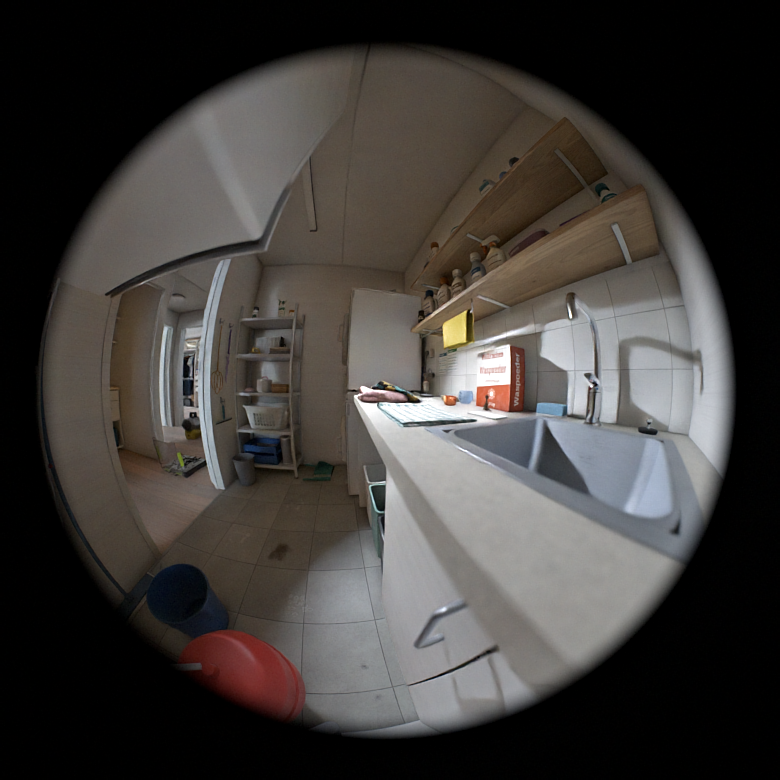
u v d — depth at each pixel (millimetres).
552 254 254
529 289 444
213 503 828
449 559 75
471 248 646
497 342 705
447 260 777
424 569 157
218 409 1125
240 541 616
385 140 400
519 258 318
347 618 346
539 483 107
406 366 1377
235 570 420
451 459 185
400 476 179
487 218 439
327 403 1871
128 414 818
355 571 614
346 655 177
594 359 267
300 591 439
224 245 115
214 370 1065
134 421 860
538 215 328
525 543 57
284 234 1162
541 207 287
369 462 1190
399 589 234
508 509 89
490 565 50
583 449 242
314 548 733
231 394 1333
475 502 104
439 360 1242
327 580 535
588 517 52
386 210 1014
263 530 768
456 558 70
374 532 792
